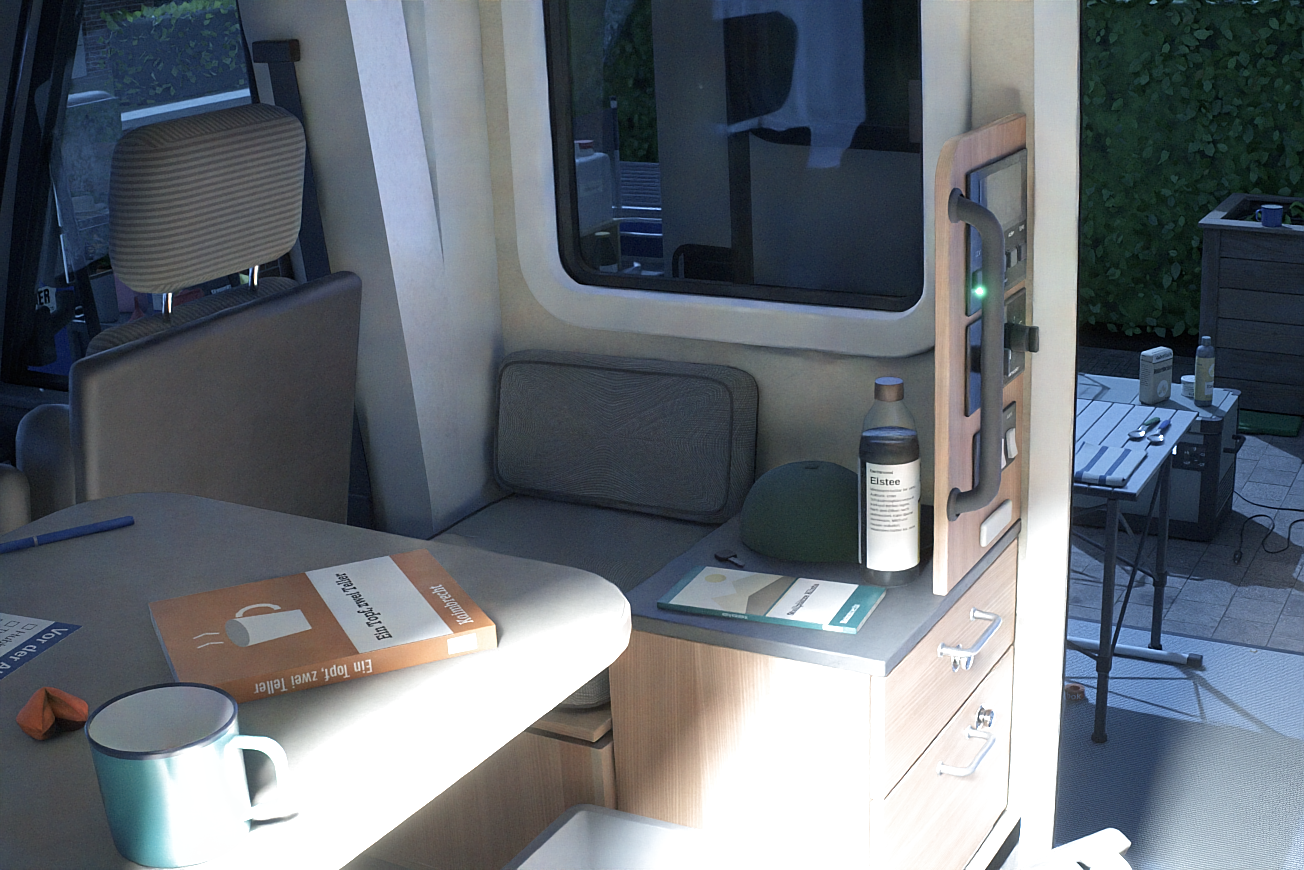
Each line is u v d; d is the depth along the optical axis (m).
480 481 2.454
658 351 2.330
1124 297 7.587
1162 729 4.148
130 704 0.934
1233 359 6.562
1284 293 6.382
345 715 1.064
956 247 1.792
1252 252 6.390
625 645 1.201
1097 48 7.287
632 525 2.281
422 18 2.203
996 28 1.947
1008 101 1.969
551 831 1.878
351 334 2.026
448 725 1.047
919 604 1.885
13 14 2.437
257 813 0.906
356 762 1.004
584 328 2.381
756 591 1.924
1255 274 6.411
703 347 2.292
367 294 2.255
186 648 1.129
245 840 0.918
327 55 2.111
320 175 2.206
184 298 5.180
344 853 0.935
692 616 1.884
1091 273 7.612
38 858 0.900
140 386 1.719
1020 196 1.949
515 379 2.381
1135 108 7.286
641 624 1.895
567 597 1.235
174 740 0.953
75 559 1.347
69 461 1.695
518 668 1.123
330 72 2.121
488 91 2.338
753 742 1.867
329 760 1.007
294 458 2.004
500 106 2.336
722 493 2.232
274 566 1.317
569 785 2.002
